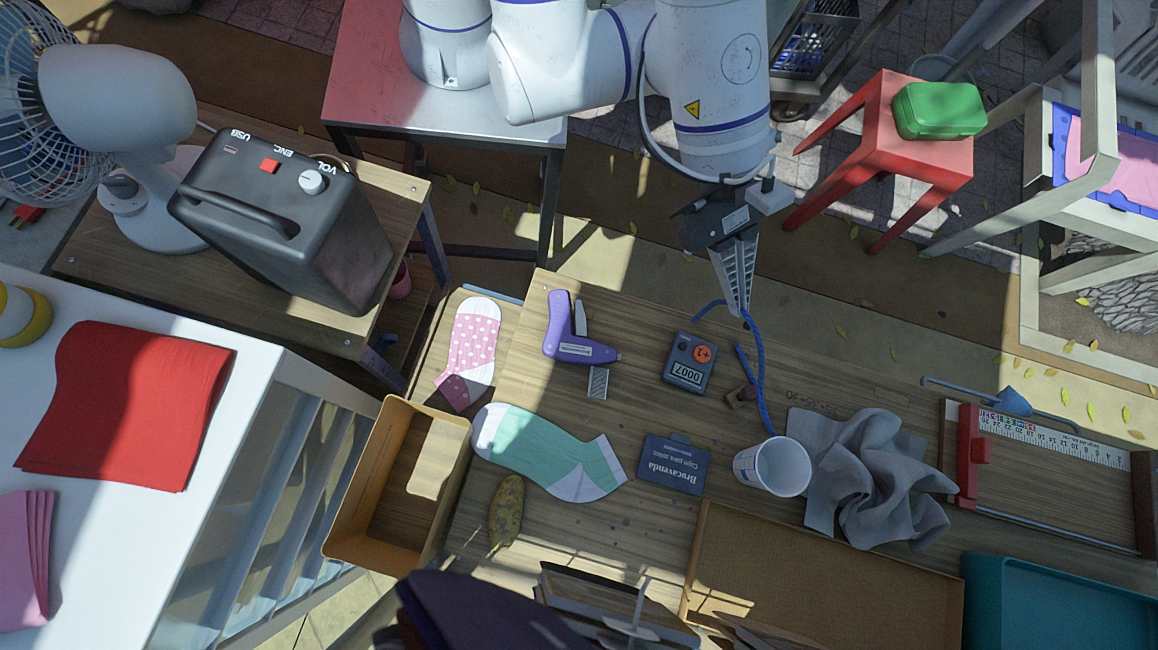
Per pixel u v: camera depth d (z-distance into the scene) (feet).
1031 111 5.117
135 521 1.653
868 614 2.545
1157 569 2.839
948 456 2.788
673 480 2.574
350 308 2.252
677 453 2.613
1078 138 4.872
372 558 2.328
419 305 3.659
